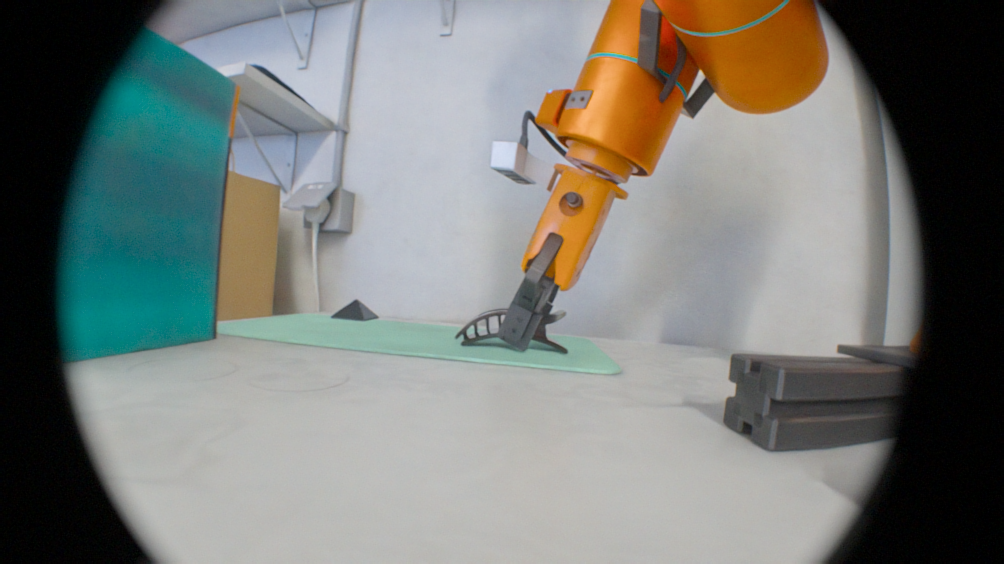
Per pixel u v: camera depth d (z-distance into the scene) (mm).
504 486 127
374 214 737
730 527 104
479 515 109
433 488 122
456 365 306
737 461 152
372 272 738
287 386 214
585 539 100
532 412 206
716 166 612
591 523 107
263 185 627
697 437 180
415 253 720
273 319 459
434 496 117
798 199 584
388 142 732
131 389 172
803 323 583
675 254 626
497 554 92
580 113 308
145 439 125
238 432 146
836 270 571
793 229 586
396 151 728
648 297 635
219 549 79
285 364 263
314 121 707
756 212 599
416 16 721
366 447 148
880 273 552
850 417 160
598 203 309
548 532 102
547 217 321
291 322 447
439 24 711
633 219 640
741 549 93
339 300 753
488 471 137
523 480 132
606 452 159
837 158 568
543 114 361
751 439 177
